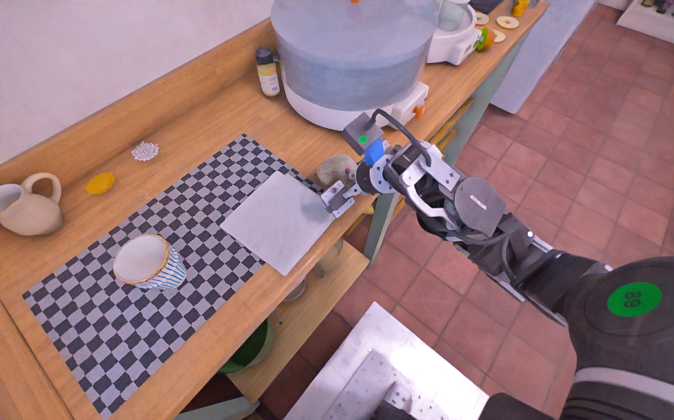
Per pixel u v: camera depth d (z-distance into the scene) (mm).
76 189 562
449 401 755
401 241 1498
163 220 527
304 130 647
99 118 539
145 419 383
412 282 1393
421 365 795
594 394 165
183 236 511
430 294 1363
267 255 492
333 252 1330
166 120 644
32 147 497
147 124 616
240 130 645
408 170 327
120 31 505
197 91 662
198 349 425
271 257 490
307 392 761
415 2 805
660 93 2105
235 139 628
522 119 1955
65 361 413
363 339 827
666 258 189
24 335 432
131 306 451
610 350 174
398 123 323
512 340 1268
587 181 1703
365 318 855
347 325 1293
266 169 588
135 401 393
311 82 604
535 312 1328
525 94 1790
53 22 436
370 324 847
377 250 1251
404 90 594
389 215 960
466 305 1340
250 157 603
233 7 635
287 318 1184
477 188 340
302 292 1149
